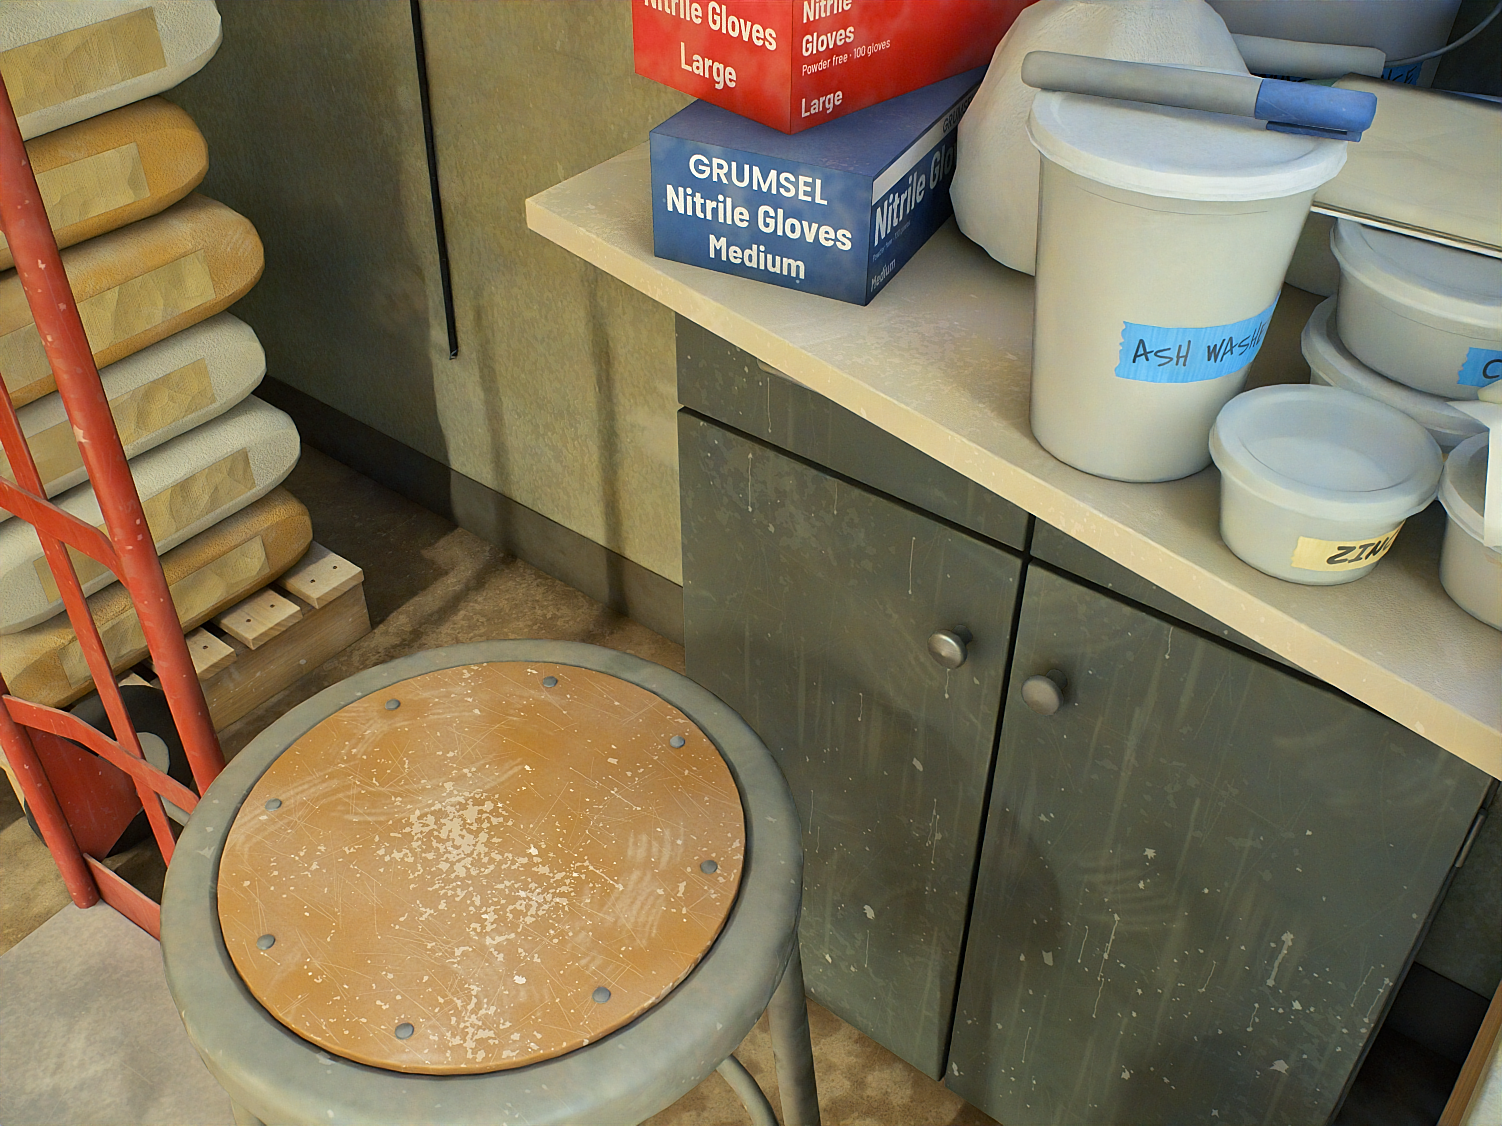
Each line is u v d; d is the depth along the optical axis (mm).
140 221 1444
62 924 1477
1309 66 783
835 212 705
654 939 735
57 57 1262
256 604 1726
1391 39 793
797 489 970
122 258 1403
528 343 1717
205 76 1869
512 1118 662
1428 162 623
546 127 1508
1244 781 850
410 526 2030
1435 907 832
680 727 856
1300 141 531
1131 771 905
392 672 900
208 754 1069
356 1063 685
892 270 750
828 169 693
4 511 1423
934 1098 1331
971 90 782
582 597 1906
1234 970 936
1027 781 971
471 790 816
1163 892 941
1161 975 984
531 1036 690
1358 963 865
